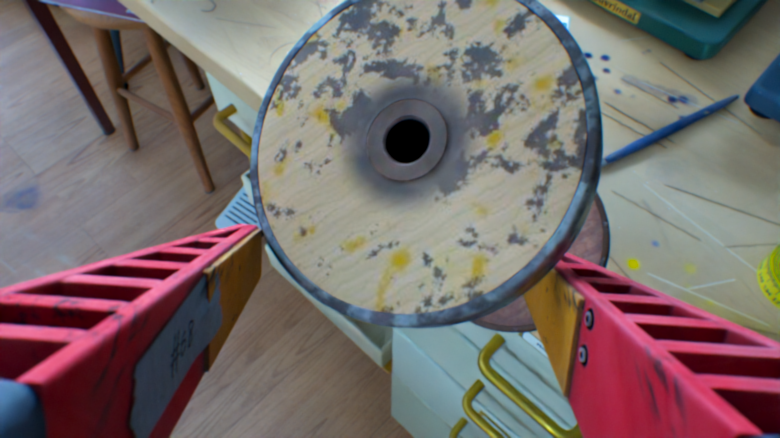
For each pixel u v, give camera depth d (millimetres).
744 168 460
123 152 1406
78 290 90
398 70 130
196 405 1090
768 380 70
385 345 993
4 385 56
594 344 96
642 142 462
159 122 1457
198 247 123
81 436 65
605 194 446
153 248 112
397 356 751
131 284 90
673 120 486
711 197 445
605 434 89
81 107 1481
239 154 1406
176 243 117
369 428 1071
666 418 70
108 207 1322
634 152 464
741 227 431
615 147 470
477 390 586
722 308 396
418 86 127
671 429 69
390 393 1105
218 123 716
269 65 516
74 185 1353
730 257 417
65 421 61
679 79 511
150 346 82
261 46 529
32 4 1118
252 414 1082
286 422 1075
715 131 480
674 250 420
